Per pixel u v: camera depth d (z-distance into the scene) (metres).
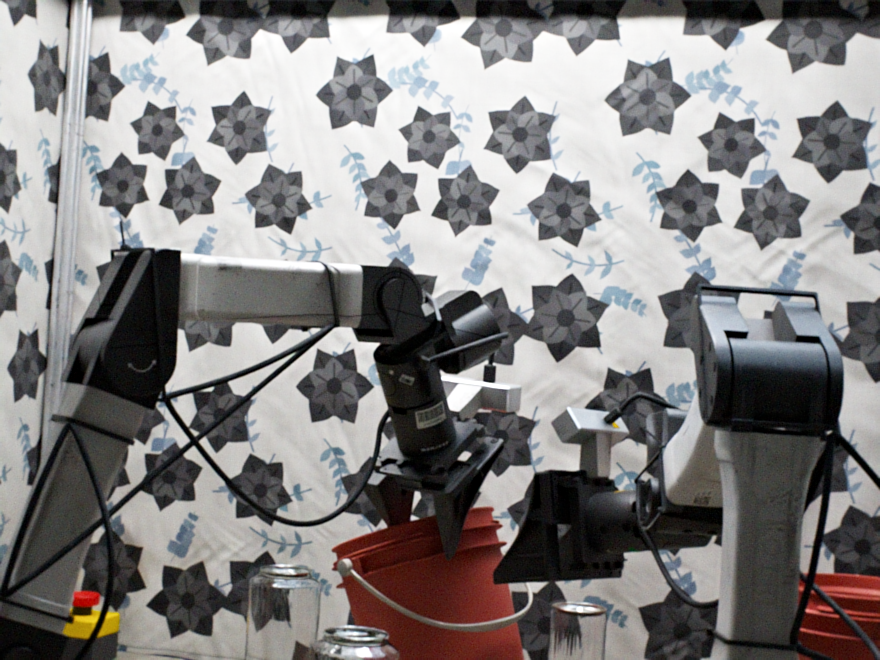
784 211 1.774
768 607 1.086
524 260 1.857
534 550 1.459
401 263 1.895
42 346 1.997
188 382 1.971
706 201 1.801
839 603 1.458
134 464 1.985
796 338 1.130
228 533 1.946
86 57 2.008
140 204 1.995
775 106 1.782
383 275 1.410
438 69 1.892
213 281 1.329
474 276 1.870
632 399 1.473
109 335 1.266
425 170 1.892
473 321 1.472
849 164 1.757
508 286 1.863
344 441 1.905
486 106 1.873
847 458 1.747
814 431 1.090
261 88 1.952
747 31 1.794
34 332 1.977
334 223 1.921
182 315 1.310
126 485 1.989
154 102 1.994
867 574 1.733
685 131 1.808
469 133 1.878
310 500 1.916
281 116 1.945
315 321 1.385
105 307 1.323
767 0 1.789
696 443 1.247
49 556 1.261
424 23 1.896
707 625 1.785
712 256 1.798
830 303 1.759
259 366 1.327
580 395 1.833
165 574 1.970
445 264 1.881
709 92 1.803
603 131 1.835
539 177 1.853
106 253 2.004
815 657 1.093
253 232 1.949
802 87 1.773
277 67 1.948
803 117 1.771
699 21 1.807
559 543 1.533
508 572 1.476
